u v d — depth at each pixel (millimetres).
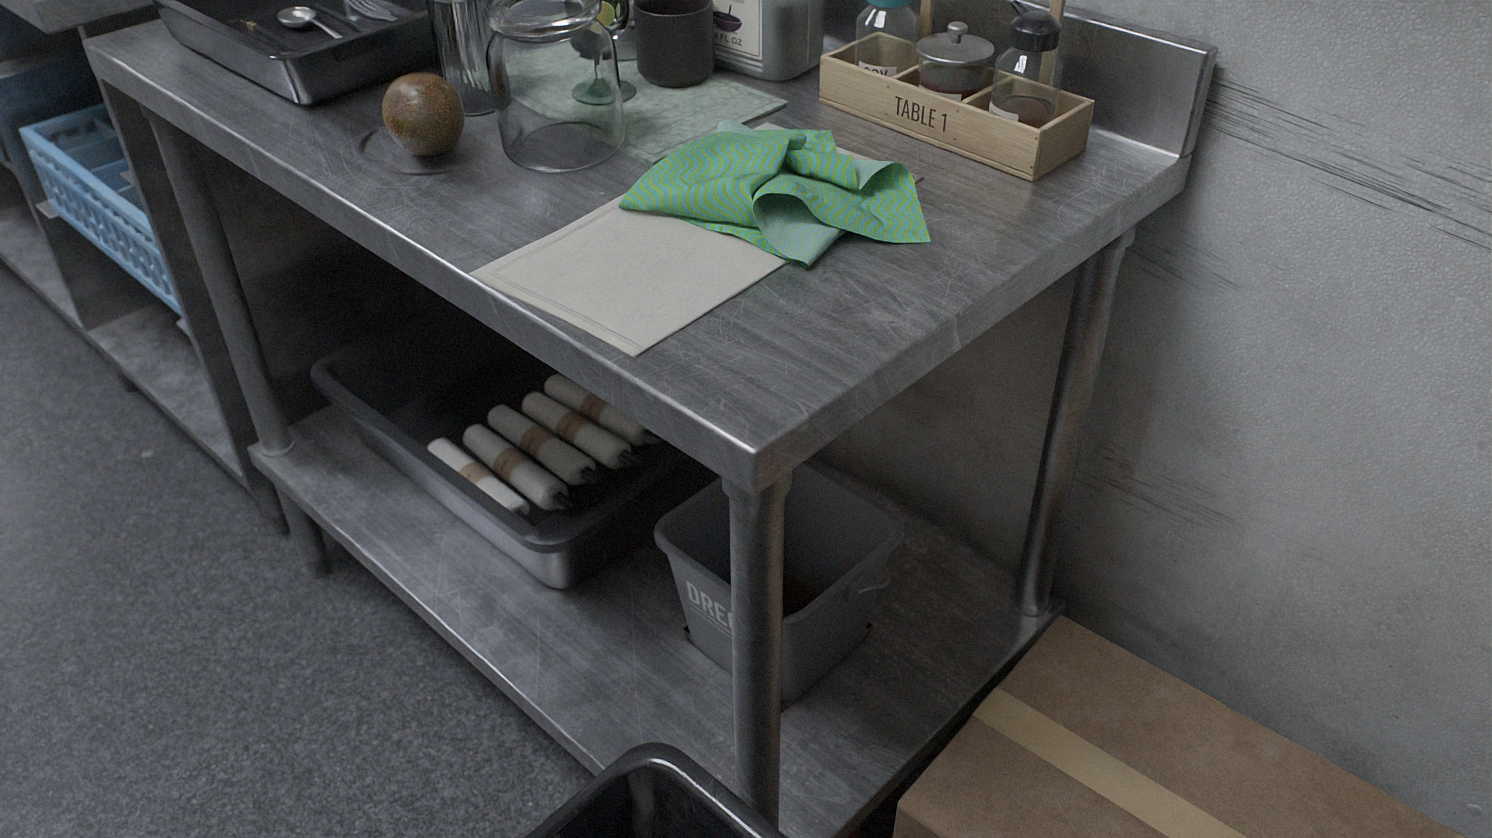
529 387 1801
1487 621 1109
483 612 1449
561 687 1359
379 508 1596
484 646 1407
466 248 959
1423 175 968
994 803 1146
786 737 1303
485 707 1656
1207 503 1274
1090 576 1450
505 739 1614
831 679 1365
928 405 1513
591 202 1018
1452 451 1057
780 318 876
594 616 1443
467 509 1514
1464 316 996
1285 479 1192
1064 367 1221
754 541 871
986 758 1186
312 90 1155
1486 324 987
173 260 1566
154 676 1703
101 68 1315
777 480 832
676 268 929
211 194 1451
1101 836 1117
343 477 1646
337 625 1776
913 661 1385
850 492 1341
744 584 903
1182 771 1172
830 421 810
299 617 1789
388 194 1032
